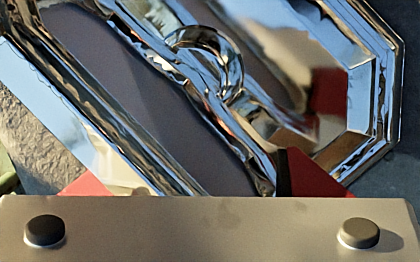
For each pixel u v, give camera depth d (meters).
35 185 0.286
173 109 0.215
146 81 0.215
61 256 0.126
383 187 0.261
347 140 0.247
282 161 0.188
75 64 0.177
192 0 0.243
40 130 0.280
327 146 0.246
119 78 0.203
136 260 0.125
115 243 0.128
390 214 0.135
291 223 0.133
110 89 0.195
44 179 0.284
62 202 0.138
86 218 0.134
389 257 0.126
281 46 0.241
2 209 0.136
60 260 0.125
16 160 0.286
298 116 0.245
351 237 0.127
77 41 0.200
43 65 0.168
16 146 0.283
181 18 0.245
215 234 0.130
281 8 0.238
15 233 0.130
